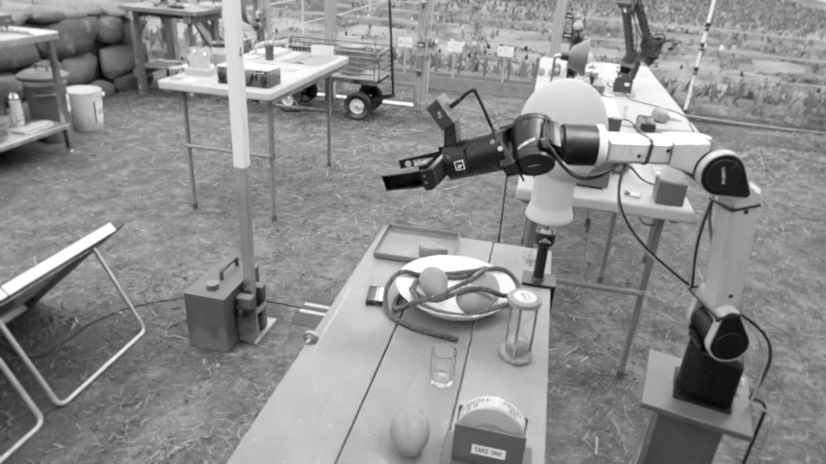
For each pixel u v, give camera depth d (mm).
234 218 3328
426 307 1194
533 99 1179
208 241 3059
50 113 4208
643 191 1948
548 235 1294
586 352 2384
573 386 2189
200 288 2205
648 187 1986
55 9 5037
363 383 1012
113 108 5231
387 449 882
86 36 5181
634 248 3281
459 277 1317
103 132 4597
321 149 4533
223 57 3188
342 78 5203
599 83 2826
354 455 868
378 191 3823
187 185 3725
